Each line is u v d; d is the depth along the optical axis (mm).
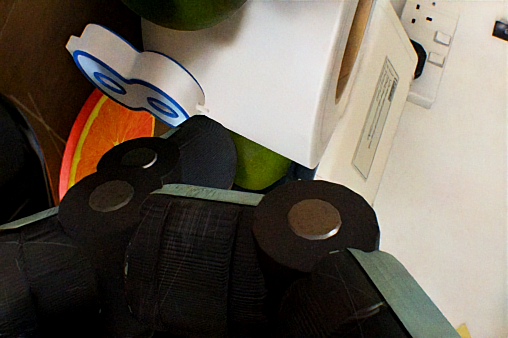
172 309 86
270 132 259
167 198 92
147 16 191
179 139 143
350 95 493
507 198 696
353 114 493
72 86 219
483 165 713
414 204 713
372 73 511
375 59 512
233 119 269
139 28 257
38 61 194
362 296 69
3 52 176
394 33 533
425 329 65
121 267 90
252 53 233
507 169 707
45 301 85
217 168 146
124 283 89
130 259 87
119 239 87
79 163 231
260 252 80
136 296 88
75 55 194
